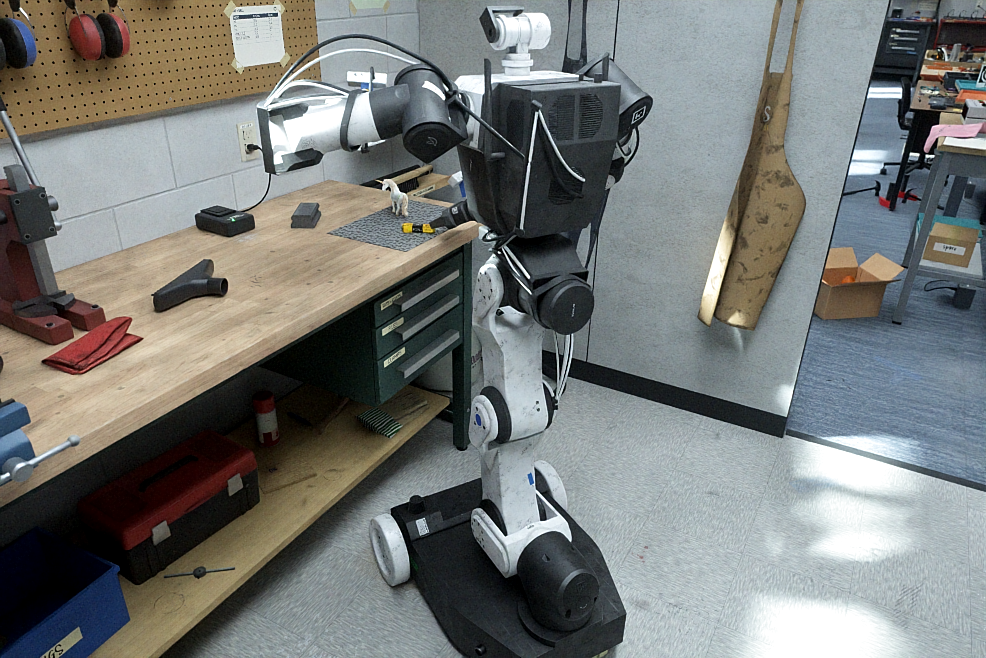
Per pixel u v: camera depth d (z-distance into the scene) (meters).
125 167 1.920
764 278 2.467
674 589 2.112
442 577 1.910
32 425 1.234
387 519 2.059
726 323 2.551
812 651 1.931
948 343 3.524
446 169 3.059
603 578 1.917
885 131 7.985
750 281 2.470
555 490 2.237
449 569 1.935
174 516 1.828
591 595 1.706
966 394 3.107
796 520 2.383
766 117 2.356
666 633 1.973
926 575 2.180
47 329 1.466
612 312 2.936
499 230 1.492
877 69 11.596
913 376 3.234
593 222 2.820
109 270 1.835
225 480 1.941
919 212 4.235
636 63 2.504
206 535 1.942
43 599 1.757
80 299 1.680
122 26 1.717
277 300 1.696
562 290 1.439
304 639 1.934
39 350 1.464
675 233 2.675
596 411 2.935
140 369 1.405
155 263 1.882
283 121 1.366
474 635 1.799
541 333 1.705
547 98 1.279
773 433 2.800
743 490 2.513
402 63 2.831
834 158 2.318
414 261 1.961
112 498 1.818
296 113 1.338
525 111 1.288
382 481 2.519
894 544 2.294
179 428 2.292
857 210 5.403
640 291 2.838
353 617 2.001
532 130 1.288
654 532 2.320
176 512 1.830
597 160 1.397
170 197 2.061
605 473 2.582
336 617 2.000
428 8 2.808
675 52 2.428
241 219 2.079
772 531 2.335
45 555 1.768
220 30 2.042
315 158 1.366
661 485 2.529
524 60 1.433
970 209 5.474
